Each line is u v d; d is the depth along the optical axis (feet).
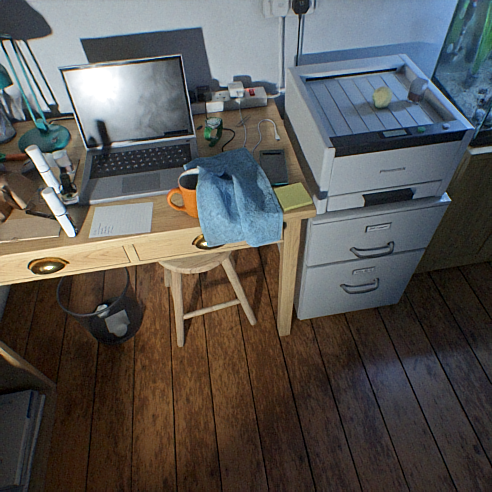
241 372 4.765
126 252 3.270
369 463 4.098
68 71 3.225
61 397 4.637
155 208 3.186
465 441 4.201
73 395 4.647
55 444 4.308
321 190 3.330
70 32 3.563
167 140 3.700
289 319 4.716
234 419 4.419
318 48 4.077
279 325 4.833
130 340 5.083
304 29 3.902
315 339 5.014
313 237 3.715
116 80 3.323
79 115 3.440
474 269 5.633
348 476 4.027
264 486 3.993
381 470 4.053
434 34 4.178
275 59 4.089
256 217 3.043
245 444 4.250
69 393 4.664
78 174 3.493
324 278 4.333
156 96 3.450
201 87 3.967
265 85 4.297
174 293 4.364
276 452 4.190
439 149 3.194
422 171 3.362
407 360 4.797
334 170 3.173
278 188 3.246
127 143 3.655
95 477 4.091
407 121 3.358
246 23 3.764
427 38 4.200
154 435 4.336
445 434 4.251
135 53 3.802
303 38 3.970
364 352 4.880
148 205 3.208
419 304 5.293
